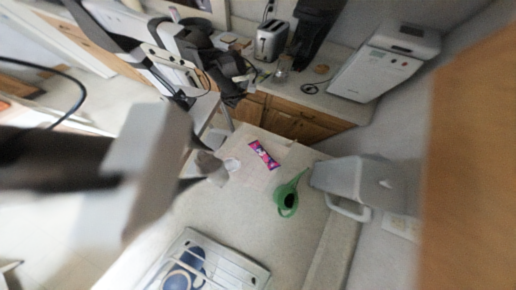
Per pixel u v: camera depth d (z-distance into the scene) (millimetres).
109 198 50
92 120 1574
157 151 59
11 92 1474
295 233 445
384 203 270
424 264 73
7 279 961
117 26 265
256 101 955
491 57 95
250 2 793
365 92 644
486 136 72
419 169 345
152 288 353
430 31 512
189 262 329
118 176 50
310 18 543
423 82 531
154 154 57
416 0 547
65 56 1584
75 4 225
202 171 208
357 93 665
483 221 56
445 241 72
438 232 76
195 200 475
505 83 79
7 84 1426
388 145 482
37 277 973
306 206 484
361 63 542
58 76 1856
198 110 669
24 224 1106
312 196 500
